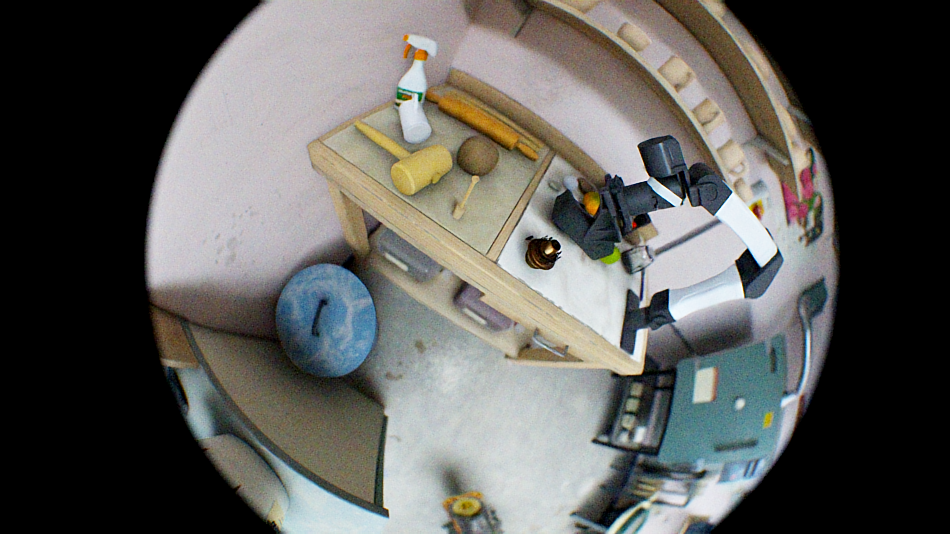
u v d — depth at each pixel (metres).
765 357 0.315
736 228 0.186
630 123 0.506
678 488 0.471
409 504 0.528
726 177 0.277
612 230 0.324
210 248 0.147
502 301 0.448
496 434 0.922
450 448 0.797
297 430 0.211
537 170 0.589
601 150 0.636
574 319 0.429
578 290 0.464
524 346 1.053
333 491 0.121
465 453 0.811
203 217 0.109
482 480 0.755
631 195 0.294
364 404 0.643
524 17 0.343
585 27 0.246
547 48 0.424
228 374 0.135
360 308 0.531
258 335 0.394
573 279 0.470
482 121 0.501
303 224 0.473
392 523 0.398
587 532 0.533
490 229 0.421
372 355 0.851
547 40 0.400
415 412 0.821
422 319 1.032
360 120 0.361
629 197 0.297
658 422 1.236
